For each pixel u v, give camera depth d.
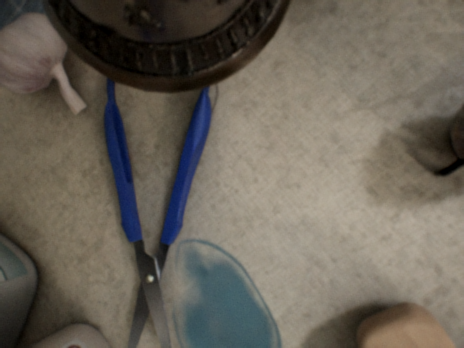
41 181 0.275
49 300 0.269
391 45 0.192
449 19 0.182
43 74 0.237
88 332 0.244
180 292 0.232
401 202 0.188
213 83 0.130
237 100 0.221
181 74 0.122
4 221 0.287
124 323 0.246
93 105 0.259
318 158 0.203
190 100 0.232
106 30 0.107
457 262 0.179
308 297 0.204
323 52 0.204
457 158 0.173
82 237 0.260
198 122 0.213
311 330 0.203
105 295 0.252
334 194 0.200
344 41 0.200
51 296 0.269
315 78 0.205
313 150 0.204
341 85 0.200
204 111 0.214
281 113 0.211
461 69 0.180
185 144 0.215
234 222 0.220
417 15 0.188
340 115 0.200
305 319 0.204
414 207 0.186
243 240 0.218
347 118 0.198
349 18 0.199
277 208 0.211
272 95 0.213
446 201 0.181
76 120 0.264
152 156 0.241
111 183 0.252
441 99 0.183
